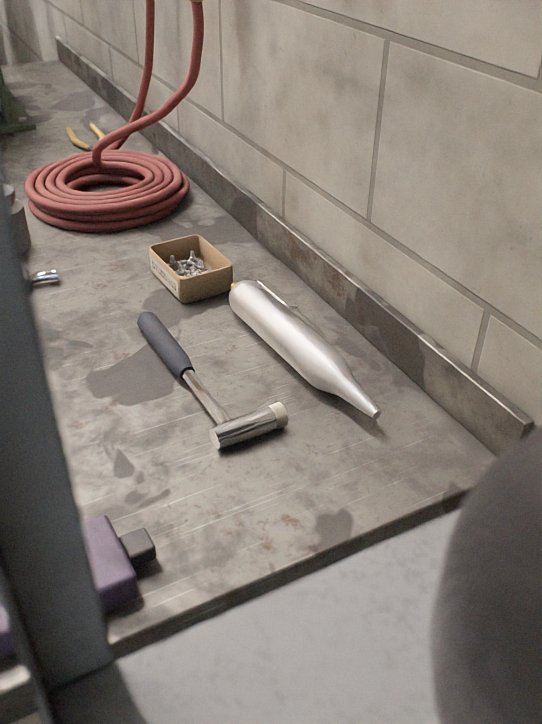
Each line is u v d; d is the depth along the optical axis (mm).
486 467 675
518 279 612
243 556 587
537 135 551
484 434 694
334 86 787
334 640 341
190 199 1184
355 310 855
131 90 1465
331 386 734
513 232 602
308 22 799
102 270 981
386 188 750
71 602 295
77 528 273
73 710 311
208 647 337
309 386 774
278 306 820
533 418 642
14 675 500
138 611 543
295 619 350
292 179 935
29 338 218
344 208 837
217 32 1020
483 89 589
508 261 617
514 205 593
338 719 310
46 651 305
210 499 638
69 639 308
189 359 779
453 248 679
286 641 340
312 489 649
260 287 849
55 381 776
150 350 826
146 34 1157
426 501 639
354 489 650
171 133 1280
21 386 226
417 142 684
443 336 731
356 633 344
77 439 700
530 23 529
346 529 611
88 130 1466
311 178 889
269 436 707
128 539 571
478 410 692
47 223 1101
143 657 332
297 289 945
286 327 788
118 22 1420
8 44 2717
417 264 737
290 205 960
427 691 320
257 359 814
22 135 1435
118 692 318
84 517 619
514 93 561
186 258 999
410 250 742
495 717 218
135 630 530
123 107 1509
